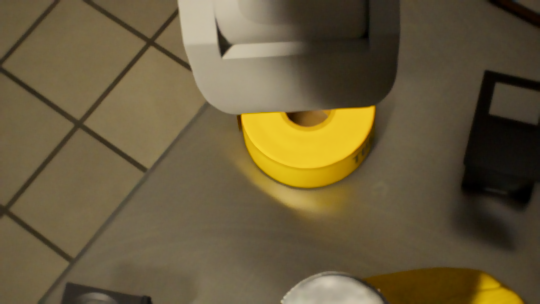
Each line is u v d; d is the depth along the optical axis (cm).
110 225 68.3
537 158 63.0
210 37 47.4
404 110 70.2
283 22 46.9
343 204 68.0
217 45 47.7
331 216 67.8
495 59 71.3
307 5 45.8
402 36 72.2
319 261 66.7
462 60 71.3
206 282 66.6
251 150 68.3
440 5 73.0
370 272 66.3
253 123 67.2
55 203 165.3
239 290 66.3
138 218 68.3
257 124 67.2
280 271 66.6
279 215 68.0
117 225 68.2
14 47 175.8
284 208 68.1
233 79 50.7
